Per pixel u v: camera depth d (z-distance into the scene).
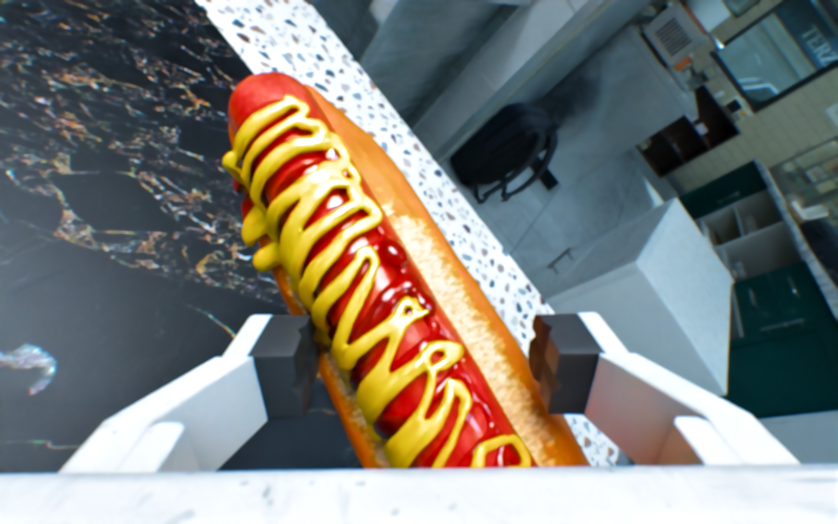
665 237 1.091
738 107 4.250
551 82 2.204
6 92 0.296
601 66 2.109
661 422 0.068
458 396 0.077
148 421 0.060
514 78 1.203
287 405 0.083
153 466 0.053
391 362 0.080
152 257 0.306
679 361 0.869
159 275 0.303
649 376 0.070
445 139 1.430
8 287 0.247
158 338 0.284
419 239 0.106
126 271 0.291
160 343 0.283
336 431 0.331
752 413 1.617
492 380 0.096
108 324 0.270
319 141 0.090
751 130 4.419
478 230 0.603
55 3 0.351
